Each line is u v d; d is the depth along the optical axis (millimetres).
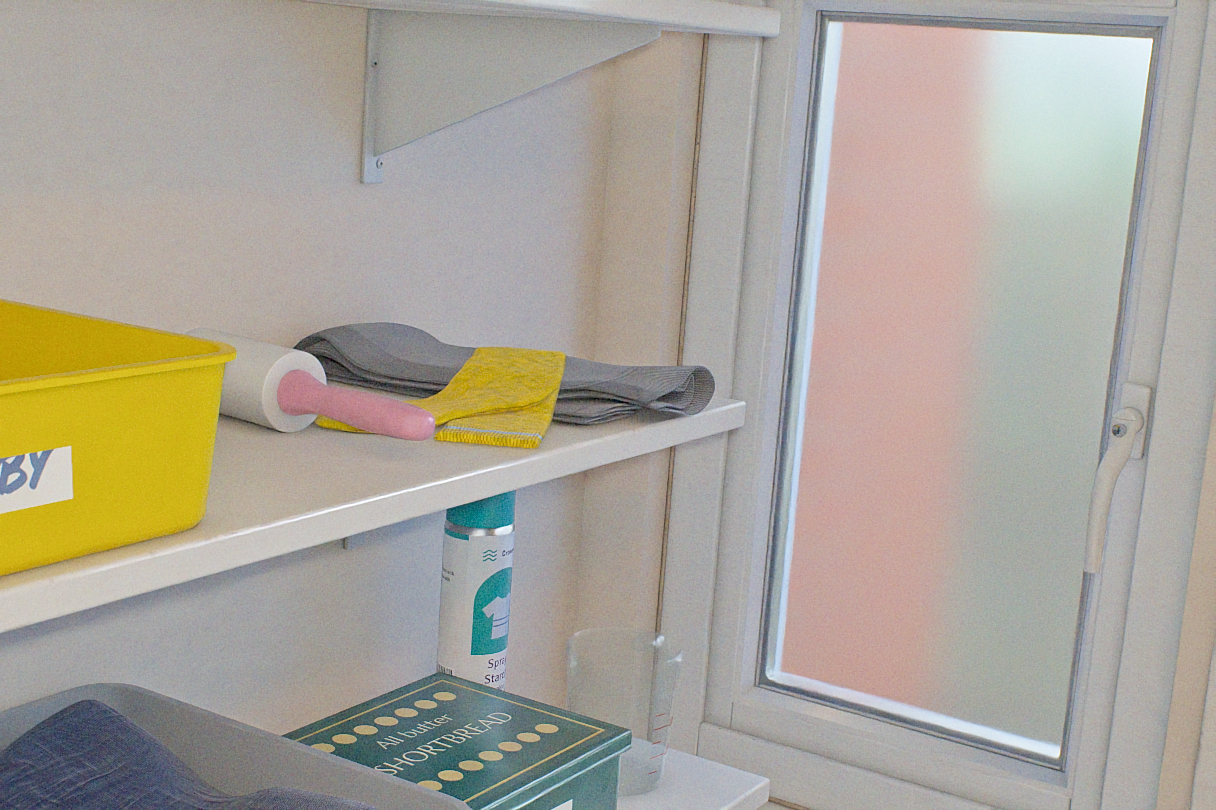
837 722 1610
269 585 1302
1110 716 1463
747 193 1579
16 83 1036
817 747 1620
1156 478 1405
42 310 922
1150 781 1439
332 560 1360
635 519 1636
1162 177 1384
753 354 1605
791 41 1545
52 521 767
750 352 1606
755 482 1623
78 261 1098
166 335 874
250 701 1306
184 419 822
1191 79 1363
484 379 1192
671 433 1213
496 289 1487
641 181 1586
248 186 1215
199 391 826
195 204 1175
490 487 1035
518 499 1569
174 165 1153
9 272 1055
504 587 1395
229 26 1174
